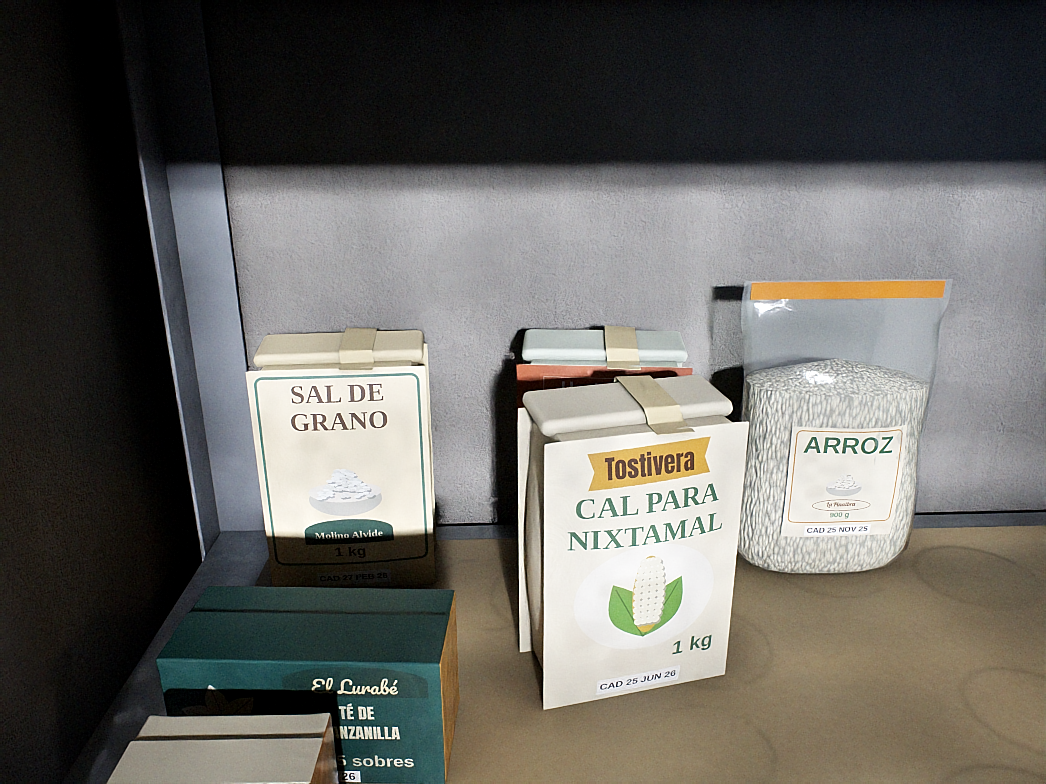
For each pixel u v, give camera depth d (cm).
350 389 48.9
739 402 60.3
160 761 31.7
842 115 53.7
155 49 49.9
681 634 43.0
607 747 40.4
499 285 56.6
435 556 57.6
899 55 52.6
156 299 55.9
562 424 38.8
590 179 54.4
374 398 49.2
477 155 53.6
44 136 44.1
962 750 40.1
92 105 49.4
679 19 51.3
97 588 49.0
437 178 53.9
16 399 41.1
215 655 36.4
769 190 55.1
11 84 41.1
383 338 51.7
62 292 45.6
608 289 57.0
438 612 39.4
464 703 43.4
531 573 42.7
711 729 41.5
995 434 62.1
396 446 50.2
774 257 56.7
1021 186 55.8
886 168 55.0
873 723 41.9
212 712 37.1
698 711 42.8
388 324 57.2
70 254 46.6
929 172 55.2
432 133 53.0
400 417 49.8
